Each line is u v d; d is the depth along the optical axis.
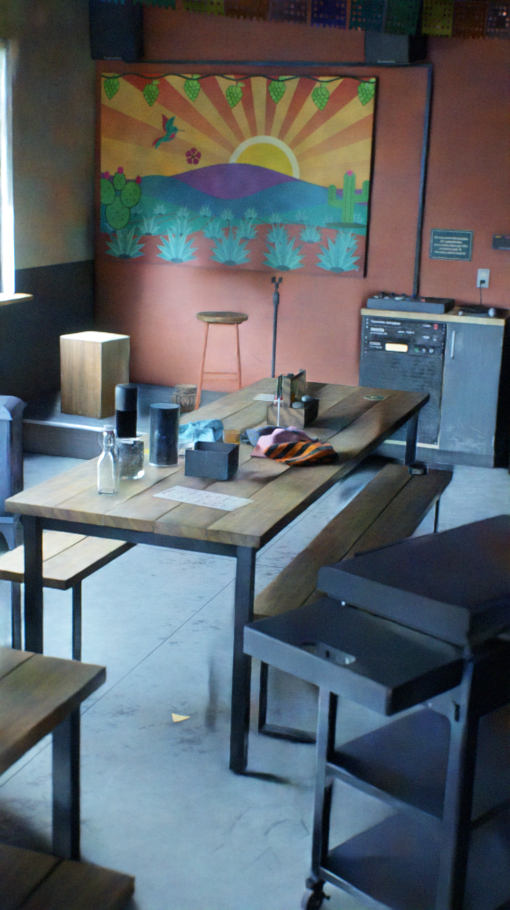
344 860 2.855
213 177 7.936
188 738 3.709
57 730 2.375
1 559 3.913
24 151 7.318
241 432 4.532
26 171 7.367
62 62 7.634
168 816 3.263
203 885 2.958
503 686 2.517
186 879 2.980
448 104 7.366
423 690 2.340
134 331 8.384
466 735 2.457
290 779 3.486
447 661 2.397
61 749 2.382
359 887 2.751
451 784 2.496
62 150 7.763
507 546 2.824
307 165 7.713
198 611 4.759
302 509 3.651
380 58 7.166
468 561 2.702
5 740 2.079
